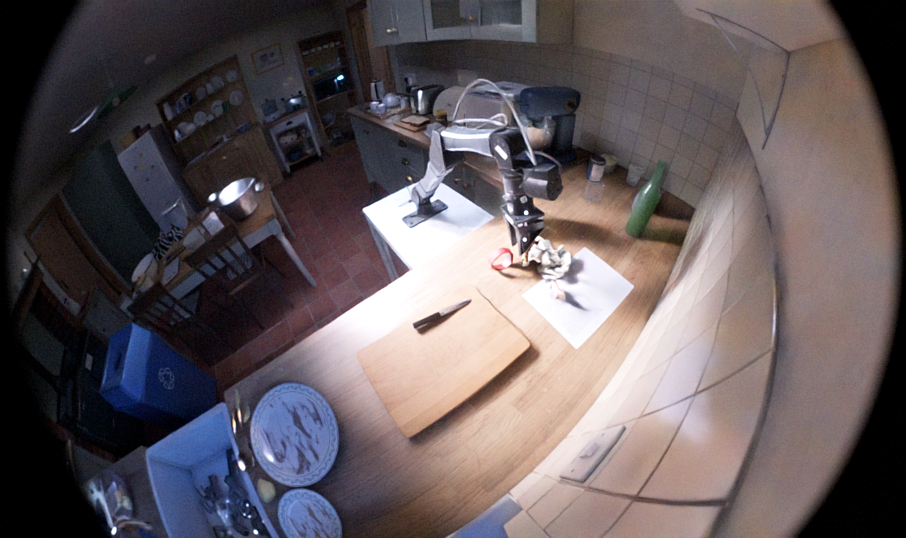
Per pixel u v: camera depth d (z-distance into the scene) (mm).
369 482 394
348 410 513
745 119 376
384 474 409
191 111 2031
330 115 3416
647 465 121
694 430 103
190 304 1276
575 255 787
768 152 187
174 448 359
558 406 490
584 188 1035
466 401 523
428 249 925
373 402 528
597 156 1029
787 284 85
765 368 69
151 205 1821
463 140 592
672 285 556
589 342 586
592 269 742
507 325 625
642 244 791
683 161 862
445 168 720
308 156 3339
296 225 2505
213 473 452
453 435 471
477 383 531
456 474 409
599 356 556
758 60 252
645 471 117
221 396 1235
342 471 407
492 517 244
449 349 594
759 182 197
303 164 3585
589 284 706
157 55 881
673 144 866
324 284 1935
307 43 2631
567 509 156
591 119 1159
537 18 774
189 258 1025
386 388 533
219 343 1542
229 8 1047
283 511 301
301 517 304
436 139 660
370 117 1931
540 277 742
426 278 773
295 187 3095
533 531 166
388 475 408
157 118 1679
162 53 931
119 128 1229
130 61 556
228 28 1547
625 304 645
